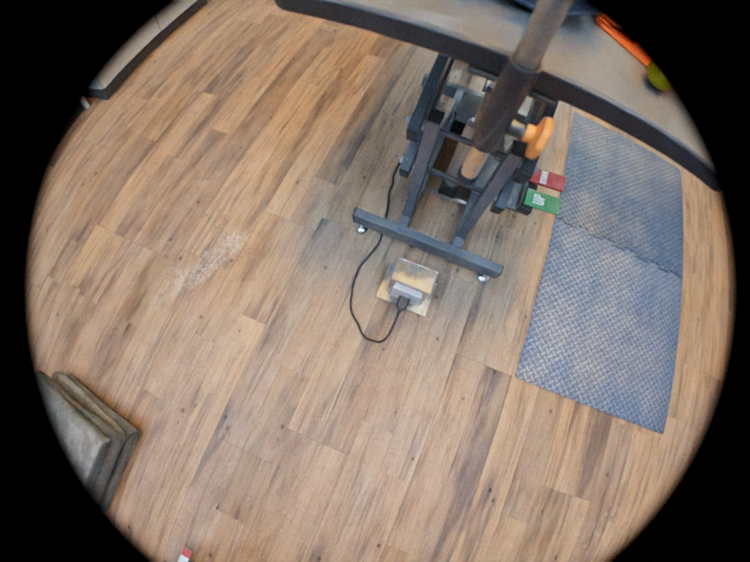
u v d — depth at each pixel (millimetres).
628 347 979
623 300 1026
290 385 895
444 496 836
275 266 992
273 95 1190
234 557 752
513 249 1061
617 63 289
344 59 1270
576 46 289
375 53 1292
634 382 947
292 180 1083
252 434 851
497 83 281
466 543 801
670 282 1061
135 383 862
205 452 827
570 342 972
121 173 1056
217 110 1156
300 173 1092
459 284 1013
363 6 283
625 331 995
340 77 1236
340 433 868
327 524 797
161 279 956
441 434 883
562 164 1183
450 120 1003
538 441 891
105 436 680
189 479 802
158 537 744
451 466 860
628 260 1072
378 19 289
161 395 860
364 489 830
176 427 839
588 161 1188
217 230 1014
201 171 1073
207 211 1031
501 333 977
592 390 933
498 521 822
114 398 844
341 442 861
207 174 1071
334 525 798
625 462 882
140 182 1049
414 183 802
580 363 955
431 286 847
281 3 303
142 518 755
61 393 713
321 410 882
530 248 1067
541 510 835
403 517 814
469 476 854
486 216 1091
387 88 1233
